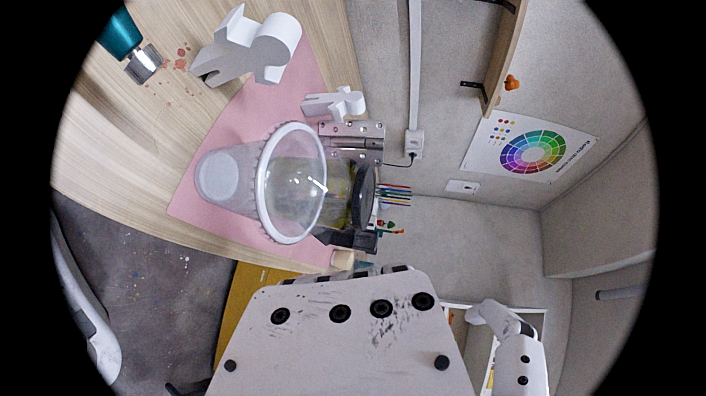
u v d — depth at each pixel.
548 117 0.486
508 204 1.123
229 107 0.175
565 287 0.817
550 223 0.929
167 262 0.627
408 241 1.214
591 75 0.265
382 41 0.469
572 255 0.678
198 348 0.732
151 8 0.058
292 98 0.280
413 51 0.464
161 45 0.085
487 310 0.090
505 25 0.278
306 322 0.061
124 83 0.069
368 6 0.376
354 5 0.379
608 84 0.239
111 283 0.363
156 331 0.520
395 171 1.131
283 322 0.061
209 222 0.174
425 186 1.205
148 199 0.110
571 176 0.672
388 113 0.739
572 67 0.291
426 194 1.301
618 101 0.249
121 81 0.066
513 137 0.637
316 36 0.301
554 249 0.848
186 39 0.103
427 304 0.058
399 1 0.347
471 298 0.984
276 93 0.241
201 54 0.117
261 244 0.260
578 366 0.469
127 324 0.392
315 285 0.078
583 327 0.579
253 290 0.905
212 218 0.177
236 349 0.050
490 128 0.644
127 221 0.092
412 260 1.160
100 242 0.338
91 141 0.056
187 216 0.148
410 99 0.632
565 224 0.780
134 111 0.084
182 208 0.142
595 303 0.553
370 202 0.260
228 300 0.905
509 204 1.119
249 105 0.201
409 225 1.255
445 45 0.428
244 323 0.061
